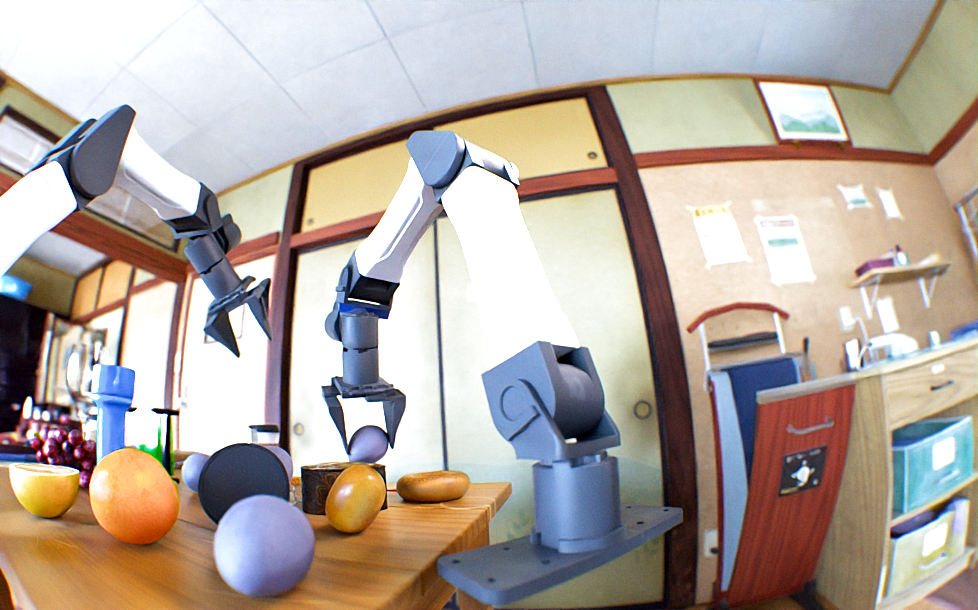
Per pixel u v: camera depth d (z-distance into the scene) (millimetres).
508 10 1248
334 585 193
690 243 1337
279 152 2019
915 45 660
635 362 1316
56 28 712
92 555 153
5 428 1746
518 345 271
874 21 719
